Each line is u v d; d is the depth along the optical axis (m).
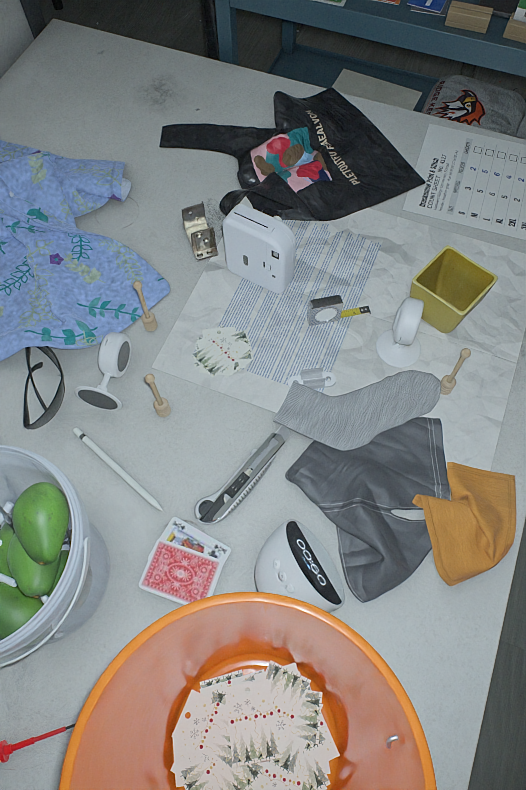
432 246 0.940
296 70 1.471
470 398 0.824
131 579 0.726
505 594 0.712
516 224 0.957
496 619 0.700
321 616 0.445
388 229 0.956
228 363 0.847
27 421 0.784
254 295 0.904
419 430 0.799
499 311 0.885
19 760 0.645
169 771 0.618
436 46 0.989
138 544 0.744
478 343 0.862
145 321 0.857
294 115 1.007
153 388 0.748
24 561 0.626
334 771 0.632
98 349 0.868
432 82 1.445
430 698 0.665
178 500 0.768
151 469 0.787
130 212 0.980
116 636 0.698
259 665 0.680
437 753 0.642
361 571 0.716
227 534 0.748
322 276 0.918
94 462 0.792
